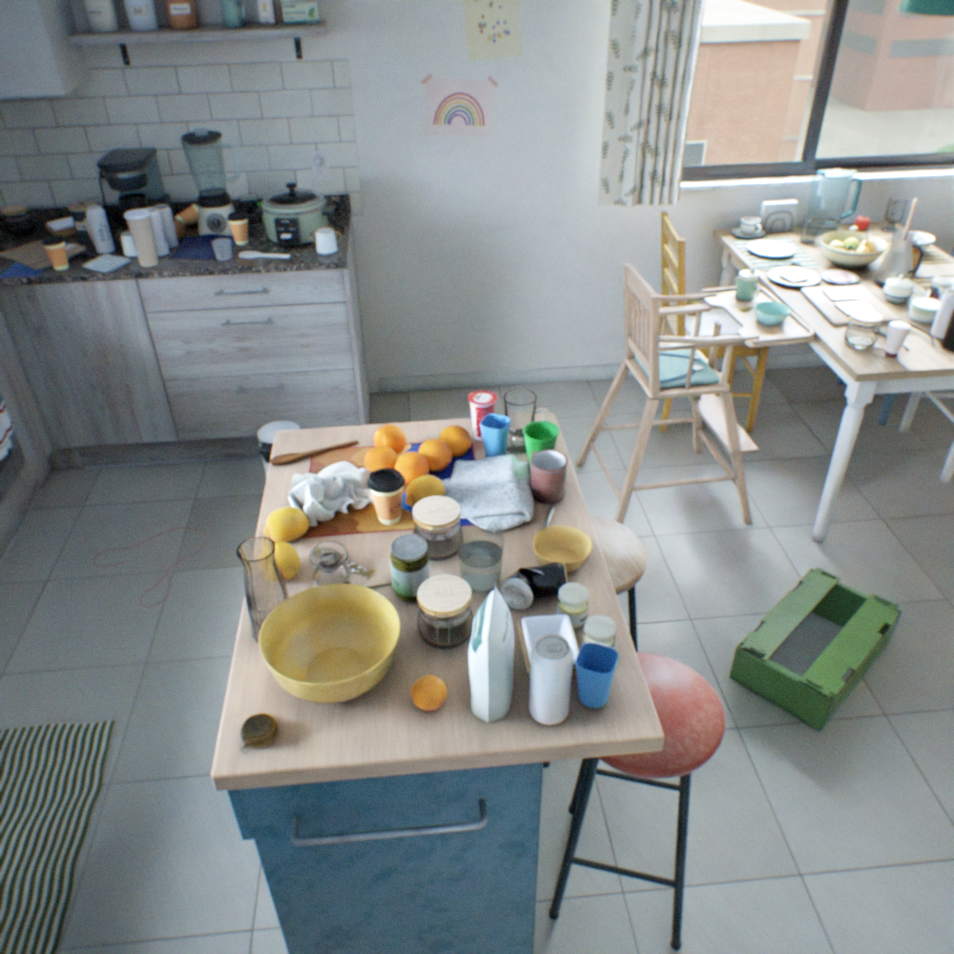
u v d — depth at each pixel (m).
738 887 2.064
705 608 2.863
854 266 3.339
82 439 3.480
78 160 3.399
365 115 3.399
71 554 3.164
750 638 2.543
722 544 3.139
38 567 3.105
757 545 3.130
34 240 3.356
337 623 1.537
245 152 3.439
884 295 3.096
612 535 2.185
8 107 3.264
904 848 2.139
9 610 2.920
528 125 3.479
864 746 2.394
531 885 1.619
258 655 1.513
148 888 2.091
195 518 3.332
